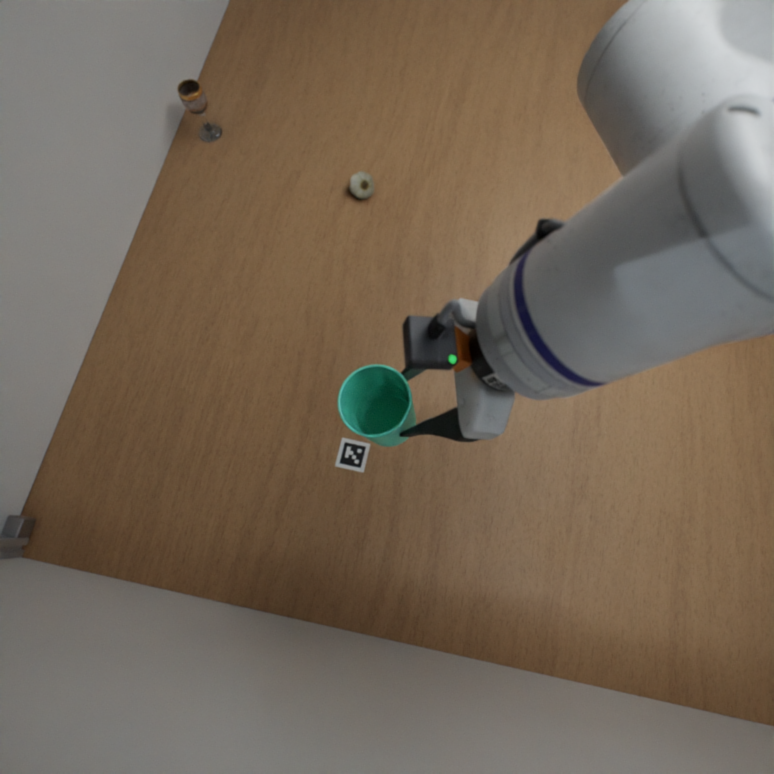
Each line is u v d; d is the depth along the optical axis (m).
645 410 0.778
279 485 0.745
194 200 0.891
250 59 0.986
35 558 0.715
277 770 0.307
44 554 0.717
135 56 0.785
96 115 0.728
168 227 0.875
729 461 0.755
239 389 0.788
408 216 0.881
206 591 0.702
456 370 0.352
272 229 0.873
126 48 0.762
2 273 0.624
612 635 0.686
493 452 0.759
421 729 0.412
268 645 0.548
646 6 0.300
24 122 0.613
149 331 0.817
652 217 0.197
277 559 0.714
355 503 0.737
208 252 0.860
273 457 0.757
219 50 0.993
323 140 0.929
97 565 0.712
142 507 0.736
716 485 0.745
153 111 0.856
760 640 0.684
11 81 0.585
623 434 0.767
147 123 0.846
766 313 0.192
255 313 0.827
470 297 0.835
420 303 0.832
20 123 0.608
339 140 0.929
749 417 0.775
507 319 0.276
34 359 0.702
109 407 0.780
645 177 0.205
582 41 1.000
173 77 0.893
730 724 0.620
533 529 0.726
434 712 0.455
